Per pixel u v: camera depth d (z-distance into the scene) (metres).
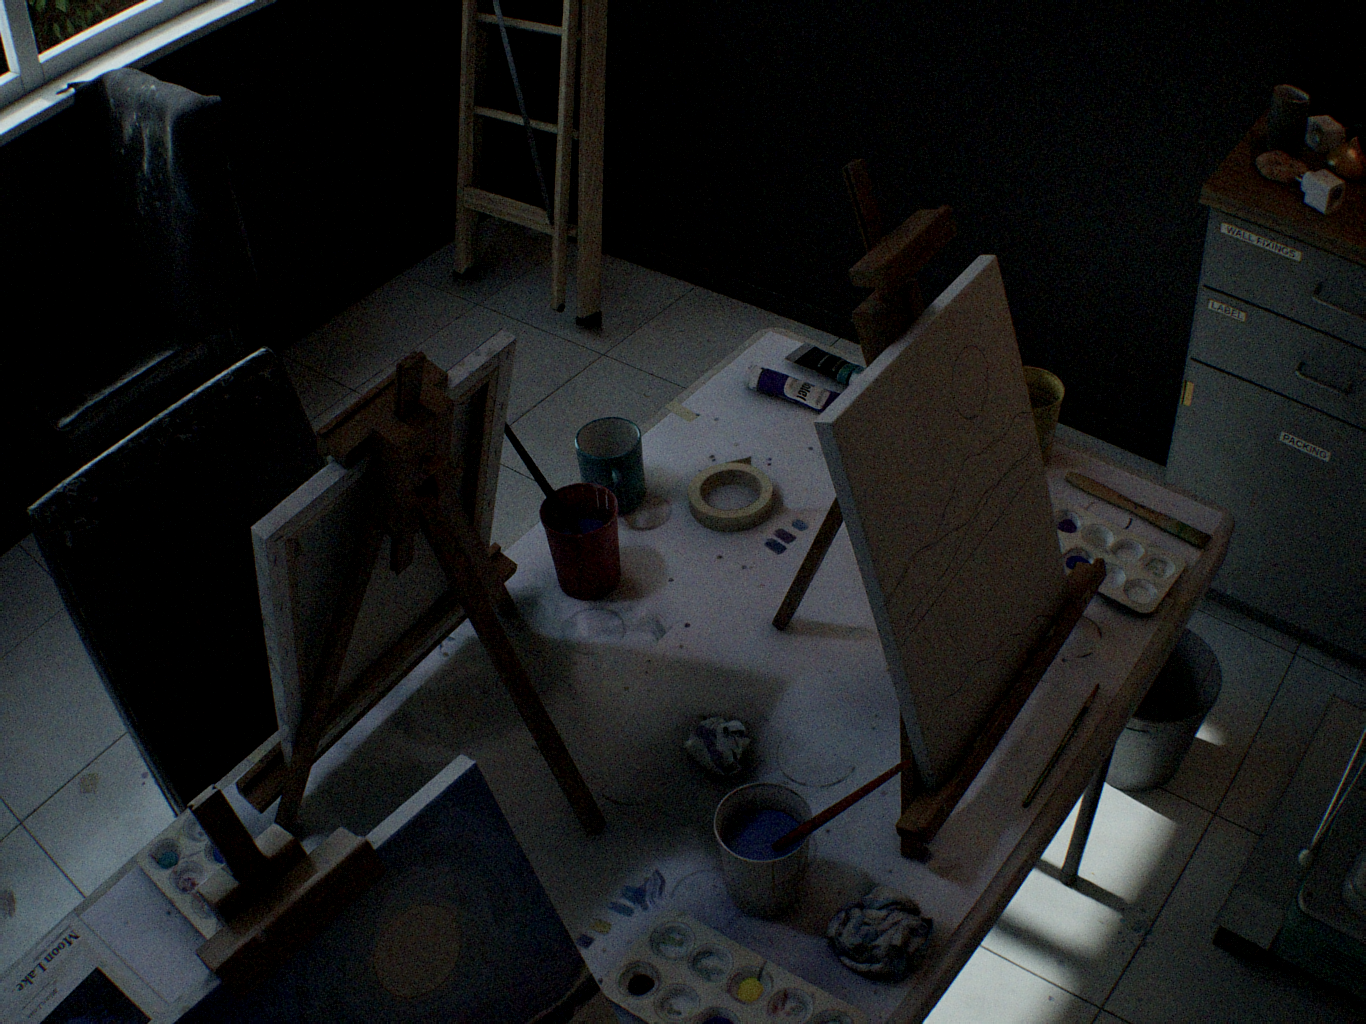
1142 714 2.237
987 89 2.538
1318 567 2.174
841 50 2.712
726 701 1.425
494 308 3.426
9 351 2.672
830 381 1.838
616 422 1.654
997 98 2.535
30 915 2.082
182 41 2.693
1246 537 2.254
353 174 3.331
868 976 1.161
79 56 2.643
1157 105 2.302
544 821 1.322
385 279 3.564
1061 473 1.662
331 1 3.022
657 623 1.519
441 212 3.652
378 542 1.130
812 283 3.182
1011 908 2.014
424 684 1.471
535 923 0.861
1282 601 2.273
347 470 1.041
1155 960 1.905
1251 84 2.137
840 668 1.448
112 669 1.515
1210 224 1.973
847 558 1.575
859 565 1.112
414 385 1.025
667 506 1.667
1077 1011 1.857
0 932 2.051
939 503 1.169
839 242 3.048
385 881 0.768
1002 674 1.300
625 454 1.598
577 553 1.496
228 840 0.710
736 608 1.528
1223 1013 1.813
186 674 1.597
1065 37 2.345
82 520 1.437
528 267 3.569
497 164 3.676
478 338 3.325
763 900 1.195
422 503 1.113
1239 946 1.824
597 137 3.048
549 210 3.122
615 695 1.442
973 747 1.249
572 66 2.930
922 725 1.190
